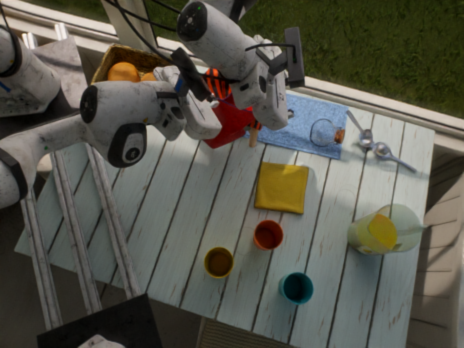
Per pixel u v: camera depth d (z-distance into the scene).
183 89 0.723
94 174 0.983
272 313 0.902
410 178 1.011
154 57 1.062
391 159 1.029
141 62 1.106
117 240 0.933
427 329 1.183
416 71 1.947
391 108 1.172
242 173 1.016
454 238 1.178
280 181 1.004
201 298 0.913
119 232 0.934
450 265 1.157
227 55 0.596
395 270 0.934
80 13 2.066
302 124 1.058
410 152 1.035
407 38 2.025
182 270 0.934
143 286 0.922
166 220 0.974
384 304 0.908
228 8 0.625
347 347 0.877
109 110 0.625
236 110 0.863
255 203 0.981
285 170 1.014
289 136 1.046
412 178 1.011
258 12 2.104
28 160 0.596
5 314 1.585
